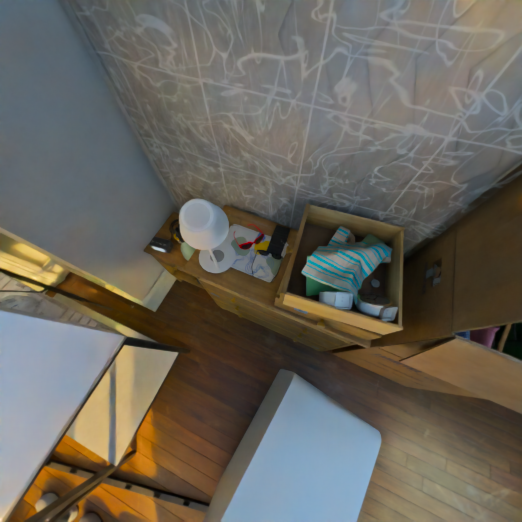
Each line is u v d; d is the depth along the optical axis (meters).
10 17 0.616
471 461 1.387
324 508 0.656
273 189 0.994
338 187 0.839
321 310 0.743
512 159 0.560
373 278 0.852
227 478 1.032
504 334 0.822
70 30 0.740
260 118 0.733
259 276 1.003
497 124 0.508
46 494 1.295
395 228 0.846
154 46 0.677
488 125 0.515
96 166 0.980
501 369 0.606
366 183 0.777
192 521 1.268
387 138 0.626
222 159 0.965
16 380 0.527
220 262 1.017
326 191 0.883
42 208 0.849
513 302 0.467
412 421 1.479
